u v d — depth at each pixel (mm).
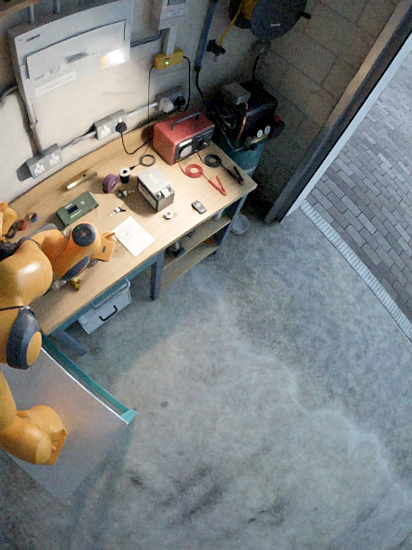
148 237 1297
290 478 1770
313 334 2162
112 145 1362
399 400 2104
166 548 1445
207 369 1946
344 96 1280
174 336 1979
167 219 1349
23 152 1021
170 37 1009
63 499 834
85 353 1810
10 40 562
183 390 1871
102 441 957
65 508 1419
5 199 1131
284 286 2247
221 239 2008
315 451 1865
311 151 1665
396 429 2013
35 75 694
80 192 1315
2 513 1261
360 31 1047
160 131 1318
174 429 1773
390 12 860
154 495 1588
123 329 1930
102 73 991
